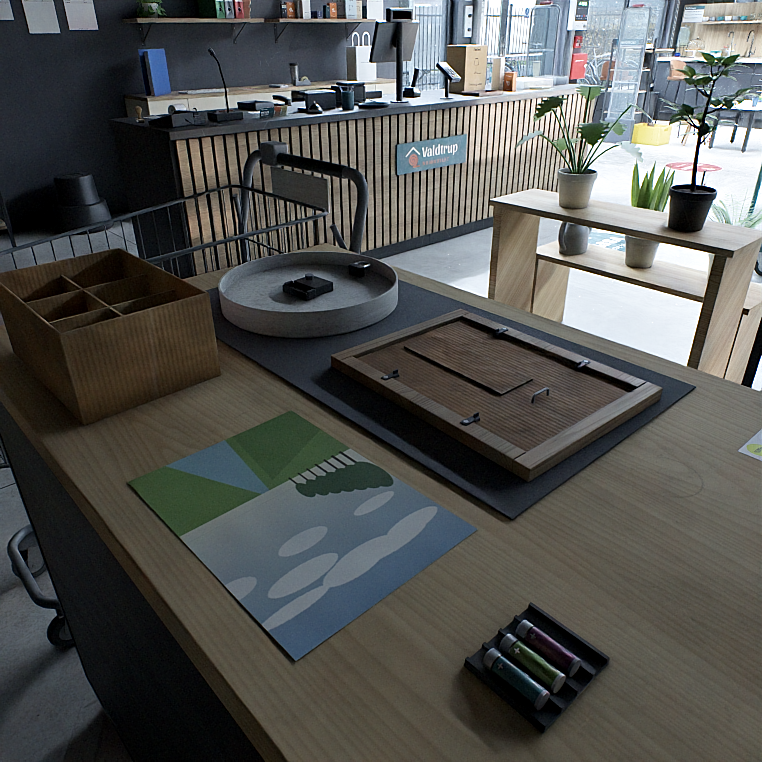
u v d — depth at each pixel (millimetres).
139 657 731
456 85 4499
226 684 458
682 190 2173
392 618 506
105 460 700
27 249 4490
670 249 4301
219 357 919
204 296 810
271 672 465
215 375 864
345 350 885
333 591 531
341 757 410
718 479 657
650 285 2541
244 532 595
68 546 878
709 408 779
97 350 740
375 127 3720
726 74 1941
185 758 723
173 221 3235
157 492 648
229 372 878
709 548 570
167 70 5042
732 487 645
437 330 953
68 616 1228
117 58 4939
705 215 2146
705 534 586
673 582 535
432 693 448
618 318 3288
